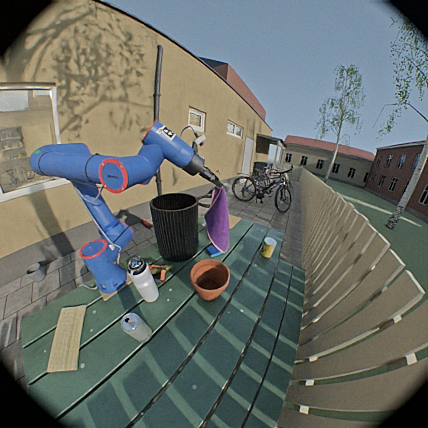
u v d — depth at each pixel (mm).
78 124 937
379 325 206
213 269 527
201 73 2047
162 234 560
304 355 464
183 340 322
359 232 543
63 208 1054
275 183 2980
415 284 149
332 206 1077
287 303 703
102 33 597
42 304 557
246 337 346
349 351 245
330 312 494
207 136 2969
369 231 449
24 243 681
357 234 552
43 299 597
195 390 194
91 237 1441
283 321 596
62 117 765
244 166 5598
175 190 2690
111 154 1411
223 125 3349
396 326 147
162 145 303
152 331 329
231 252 756
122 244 492
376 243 377
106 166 213
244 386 316
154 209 511
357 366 177
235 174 5037
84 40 516
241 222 1096
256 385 317
